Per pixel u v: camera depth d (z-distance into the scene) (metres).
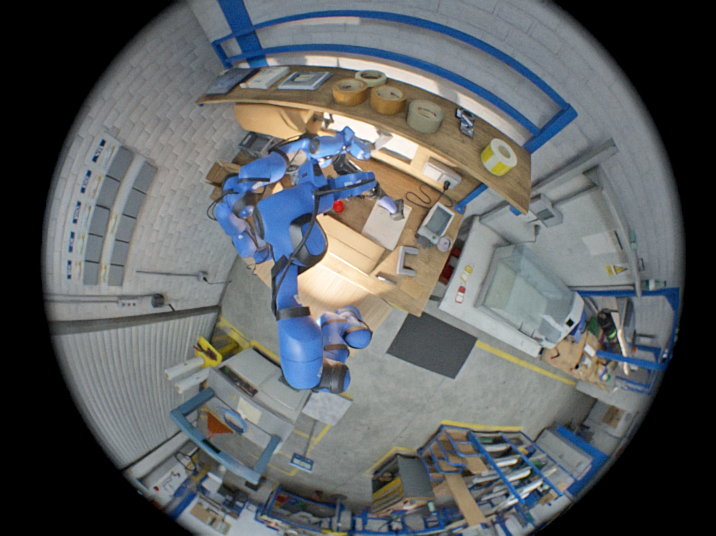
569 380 1.648
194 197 1.011
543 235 0.753
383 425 1.709
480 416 1.687
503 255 0.940
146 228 0.660
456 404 1.727
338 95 0.398
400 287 1.011
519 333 1.004
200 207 1.122
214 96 0.473
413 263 1.028
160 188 0.665
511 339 1.001
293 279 0.456
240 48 0.373
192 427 0.521
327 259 1.031
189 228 1.091
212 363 1.261
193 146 0.757
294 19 0.223
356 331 0.761
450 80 0.368
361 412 1.734
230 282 1.891
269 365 1.606
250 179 0.530
